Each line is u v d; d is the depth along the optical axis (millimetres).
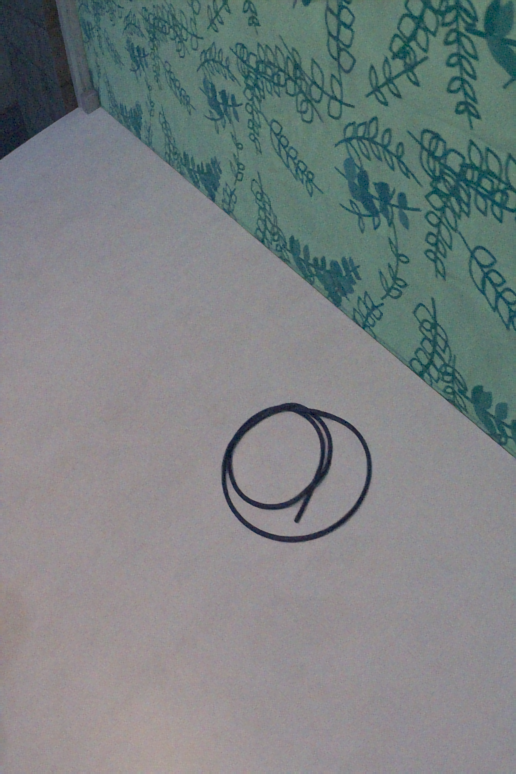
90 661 515
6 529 600
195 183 999
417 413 696
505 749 476
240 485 642
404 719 495
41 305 838
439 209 569
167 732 480
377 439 676
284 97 676
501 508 620
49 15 1727
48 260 908
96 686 501
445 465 653
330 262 767
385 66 532
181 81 868
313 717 496
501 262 540
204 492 637
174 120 954
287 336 775
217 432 685
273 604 561
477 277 573
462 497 629
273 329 783
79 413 705
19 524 605
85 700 491
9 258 924
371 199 642
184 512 621
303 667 524
